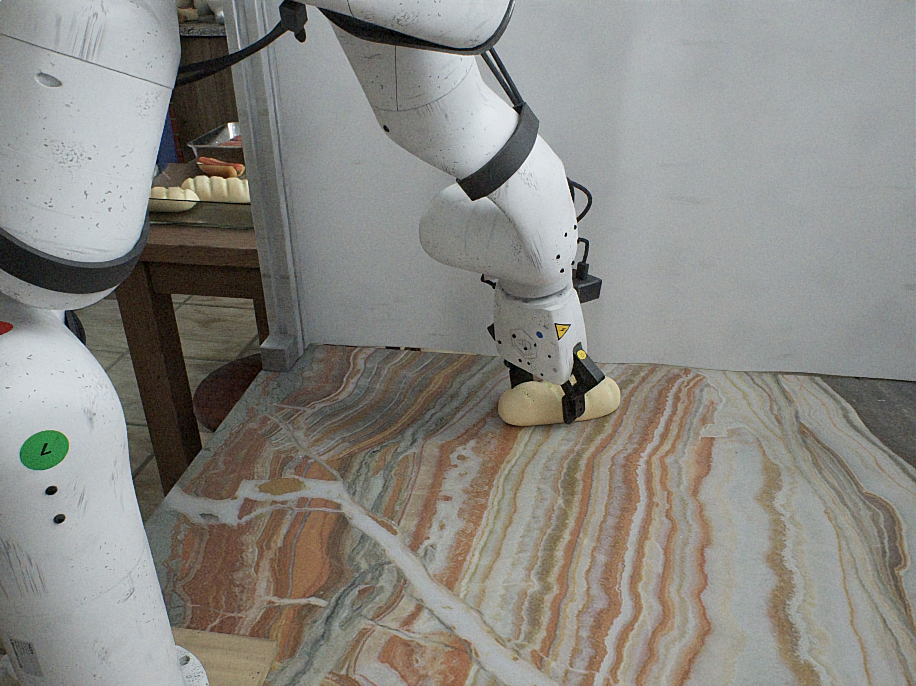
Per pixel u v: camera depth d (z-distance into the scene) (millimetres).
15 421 388
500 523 762
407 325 1066
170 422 1558
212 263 1311
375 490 809
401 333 1073
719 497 790
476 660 621
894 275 926
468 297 1028
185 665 594
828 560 710
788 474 821
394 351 1072
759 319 974
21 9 359
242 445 883
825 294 952
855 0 801
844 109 851
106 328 2738
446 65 537
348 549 733
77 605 456
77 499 429
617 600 673
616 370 1016
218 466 850
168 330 1497
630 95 874
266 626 654
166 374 1504
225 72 3158
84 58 364
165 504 795
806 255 932
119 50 371
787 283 950
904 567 701
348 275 1039
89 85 369
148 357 1492
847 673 604
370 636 643
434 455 861
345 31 514
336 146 959
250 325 2740
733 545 729
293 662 622
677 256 958
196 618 663
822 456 847
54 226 382
